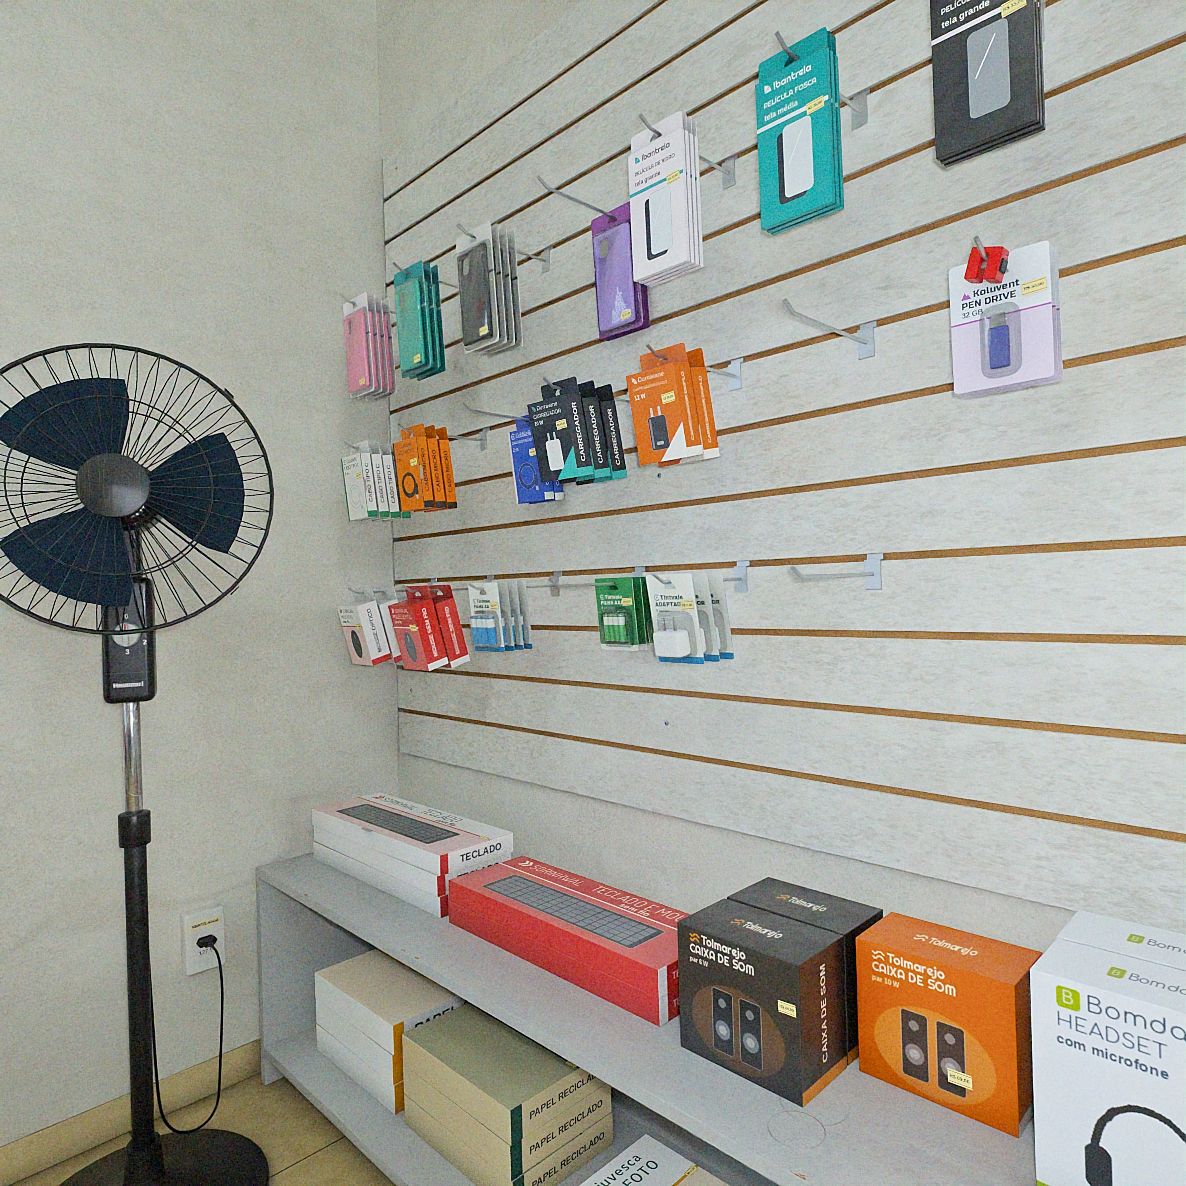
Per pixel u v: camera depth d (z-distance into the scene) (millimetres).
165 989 1528
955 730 951
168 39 1569
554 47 1429
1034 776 890
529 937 1163
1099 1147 655
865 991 876
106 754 1466
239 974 1626
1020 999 779
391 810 1616
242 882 1635
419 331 1457
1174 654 797
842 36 1036
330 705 1779
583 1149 1245
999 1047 779
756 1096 844
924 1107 819
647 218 1058
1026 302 760
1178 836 808
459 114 1638
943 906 983
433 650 1455
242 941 1632
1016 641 904
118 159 1501
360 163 1860
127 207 1510
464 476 1650
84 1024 1433
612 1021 999
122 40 1511
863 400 1027
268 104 1708
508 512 1549
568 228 1413
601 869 1410
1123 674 828
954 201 940
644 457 1066
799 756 1102
